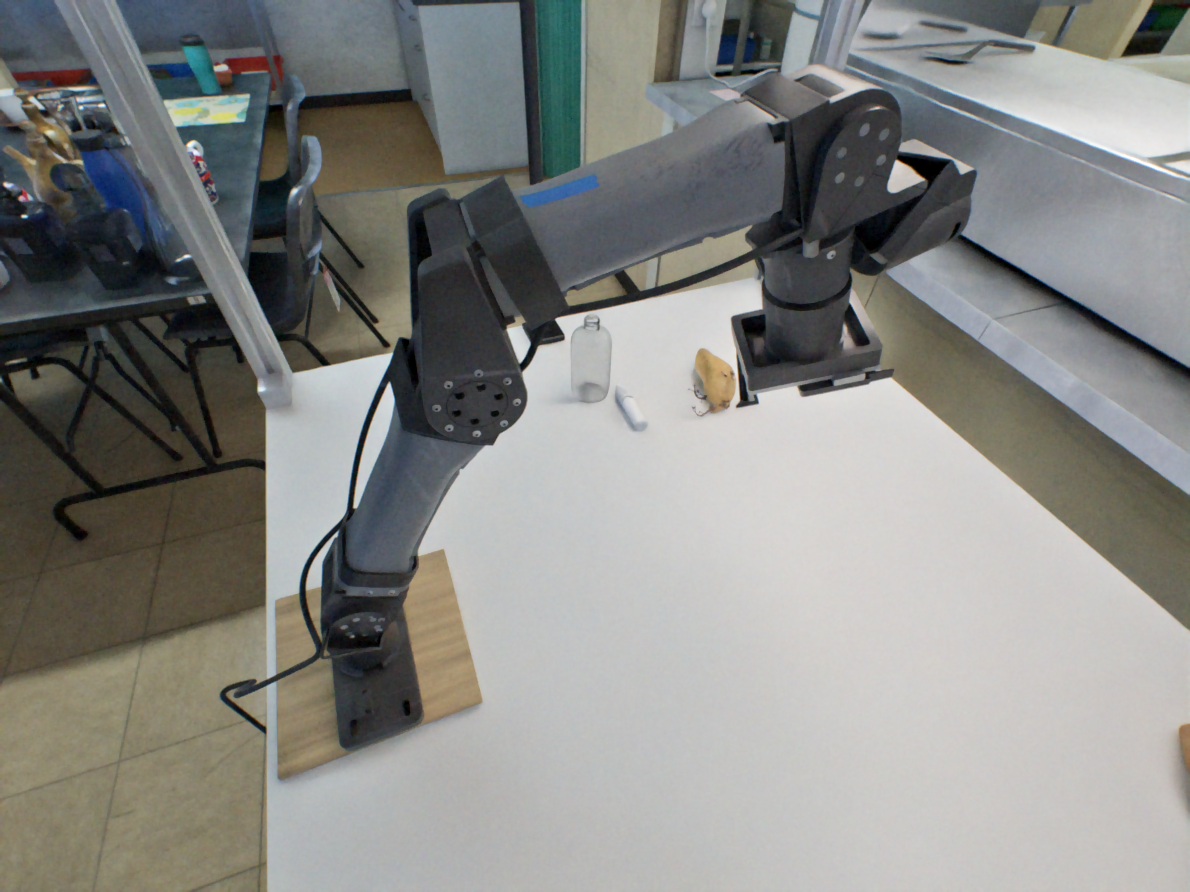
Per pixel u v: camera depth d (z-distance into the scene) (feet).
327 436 2.616
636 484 2.452
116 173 3.879
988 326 2.825
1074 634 2.011
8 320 3.627
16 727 4.176
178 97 6.890
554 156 10.634
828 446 2.634
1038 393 3.061
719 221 1.025
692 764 1.698
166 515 5.521
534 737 1.741
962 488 2.472
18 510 5.528
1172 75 6.509
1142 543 2.753
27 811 3.817
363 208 10.328
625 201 0.950
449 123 10.826
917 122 3.375
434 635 1.933
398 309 8.078
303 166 5.530
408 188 10.979
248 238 4.490
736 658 1.926
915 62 3.814
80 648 4.595
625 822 1.593
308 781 1.647
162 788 3.925
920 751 1.735
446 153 11.178
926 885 1.508
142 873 3.599
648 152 0.998
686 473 2.501
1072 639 1.998
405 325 7.809
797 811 1.619
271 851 1.531
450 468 1.269
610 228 0.971
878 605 2.074
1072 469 2.985
